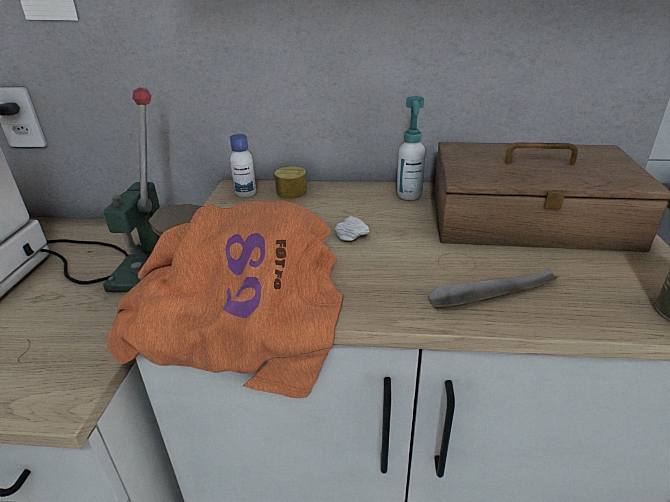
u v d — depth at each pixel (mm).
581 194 669
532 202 684
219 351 592
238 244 623
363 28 811
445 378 609
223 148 952
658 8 755
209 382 656
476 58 819
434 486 734
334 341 580
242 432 708
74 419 590
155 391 678
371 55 833
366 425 673
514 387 606
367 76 852
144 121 789
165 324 590
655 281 640
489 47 808
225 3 811
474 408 633
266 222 634
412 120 811
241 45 845
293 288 616
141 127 788
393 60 834
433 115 878
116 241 972
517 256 702
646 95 825
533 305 603
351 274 673
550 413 625
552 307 598
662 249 708
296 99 886
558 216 691
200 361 601
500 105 857
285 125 915
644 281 640
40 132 965
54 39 870
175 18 831
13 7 847
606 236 697
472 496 738
